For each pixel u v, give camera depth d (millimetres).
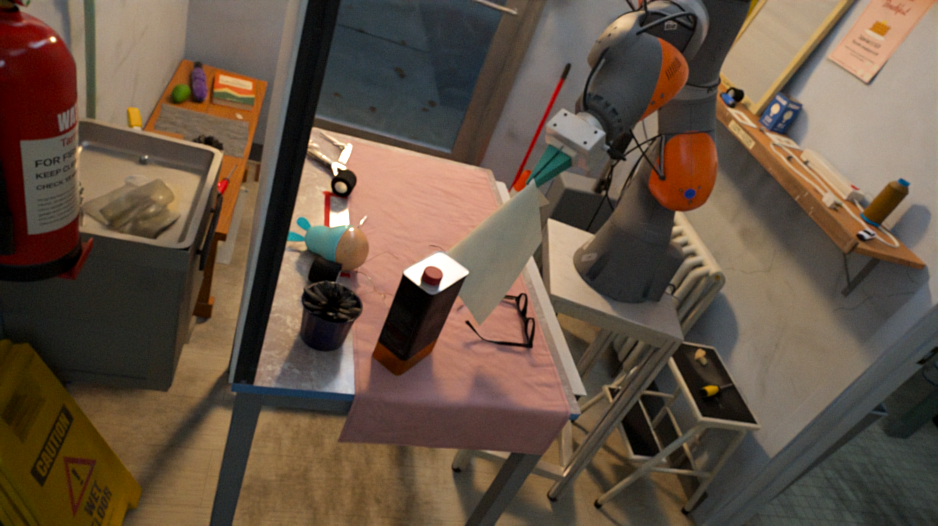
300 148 711
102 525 1459
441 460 2094
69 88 863
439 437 1107
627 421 2190
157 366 1408
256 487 1801
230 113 2423
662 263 1707
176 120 2255
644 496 2292
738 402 2074
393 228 1388
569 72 2977
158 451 1780
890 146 1850
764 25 2378
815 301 1992
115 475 1537
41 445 1252
